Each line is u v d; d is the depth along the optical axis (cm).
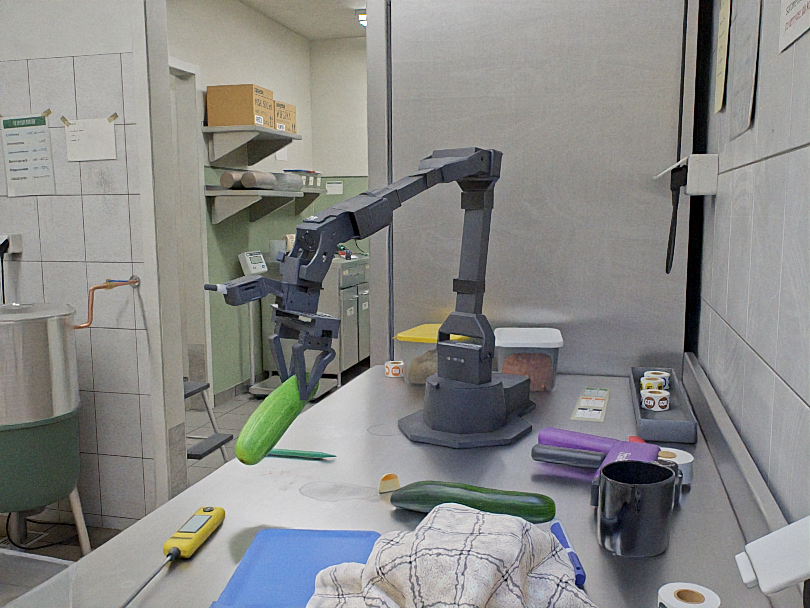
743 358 107.8
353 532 82.3
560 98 160.0
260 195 459.5
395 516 89.1
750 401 101.4
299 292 98.1
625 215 159.6
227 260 492.1
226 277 491.5
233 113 450.9
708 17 162.5
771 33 94.7
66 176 282.6
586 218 161.8
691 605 63.6
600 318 163.7
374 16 168.3
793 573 37.5
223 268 487.4
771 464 87.3
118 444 292.0
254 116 448.9
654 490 77.0
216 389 483.2
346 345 533.8
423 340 152.2
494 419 119.7
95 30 271.9
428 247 171.7
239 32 498.8
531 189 164.0
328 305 523.1
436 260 171.6
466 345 121.5
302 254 101.8
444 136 167.5
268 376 555.0
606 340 164.0
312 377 97.6
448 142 167.4
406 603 61.5
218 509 87.2
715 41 149.4
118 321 284.8
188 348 470.8
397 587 60.8
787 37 84.5
